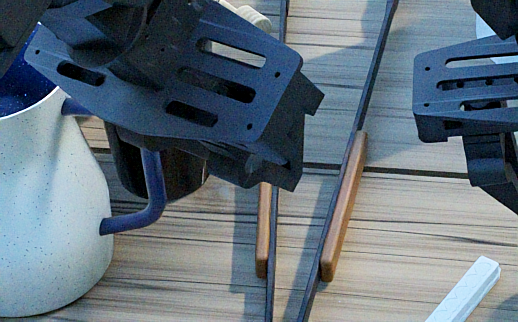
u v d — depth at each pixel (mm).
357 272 937
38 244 886
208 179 1010
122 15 611
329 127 1043
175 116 629
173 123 628
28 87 926
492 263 918
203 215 984
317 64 1097
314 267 915
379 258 945
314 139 1034
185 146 709
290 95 608
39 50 692
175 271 947
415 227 964
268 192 963
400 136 1031
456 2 1144
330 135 1037
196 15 643
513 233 954
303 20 1139
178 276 944
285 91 605
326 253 919
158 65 634
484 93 759
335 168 1017
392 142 1027
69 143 883
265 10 1152
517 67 764
